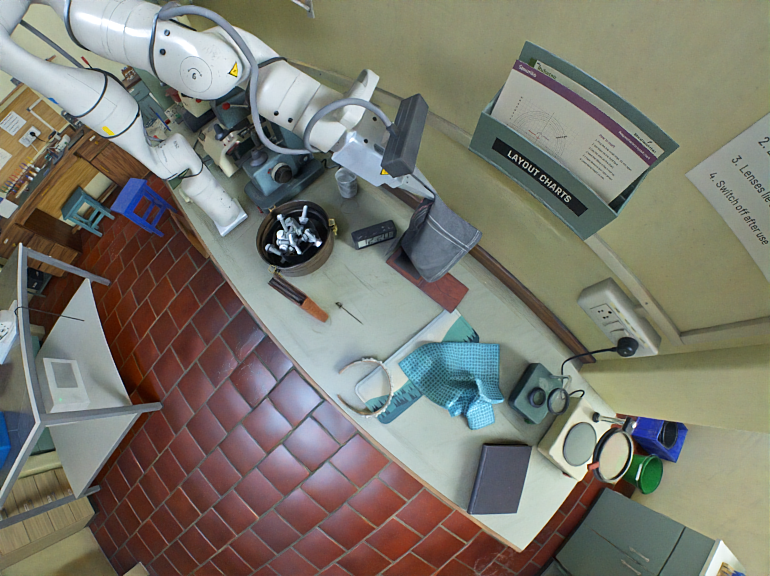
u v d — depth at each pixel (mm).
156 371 1315
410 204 698
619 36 118
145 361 1333
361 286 641
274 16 380
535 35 176
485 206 500
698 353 244
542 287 537
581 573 674
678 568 357
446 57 281
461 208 567
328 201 720
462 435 531
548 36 168
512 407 531
